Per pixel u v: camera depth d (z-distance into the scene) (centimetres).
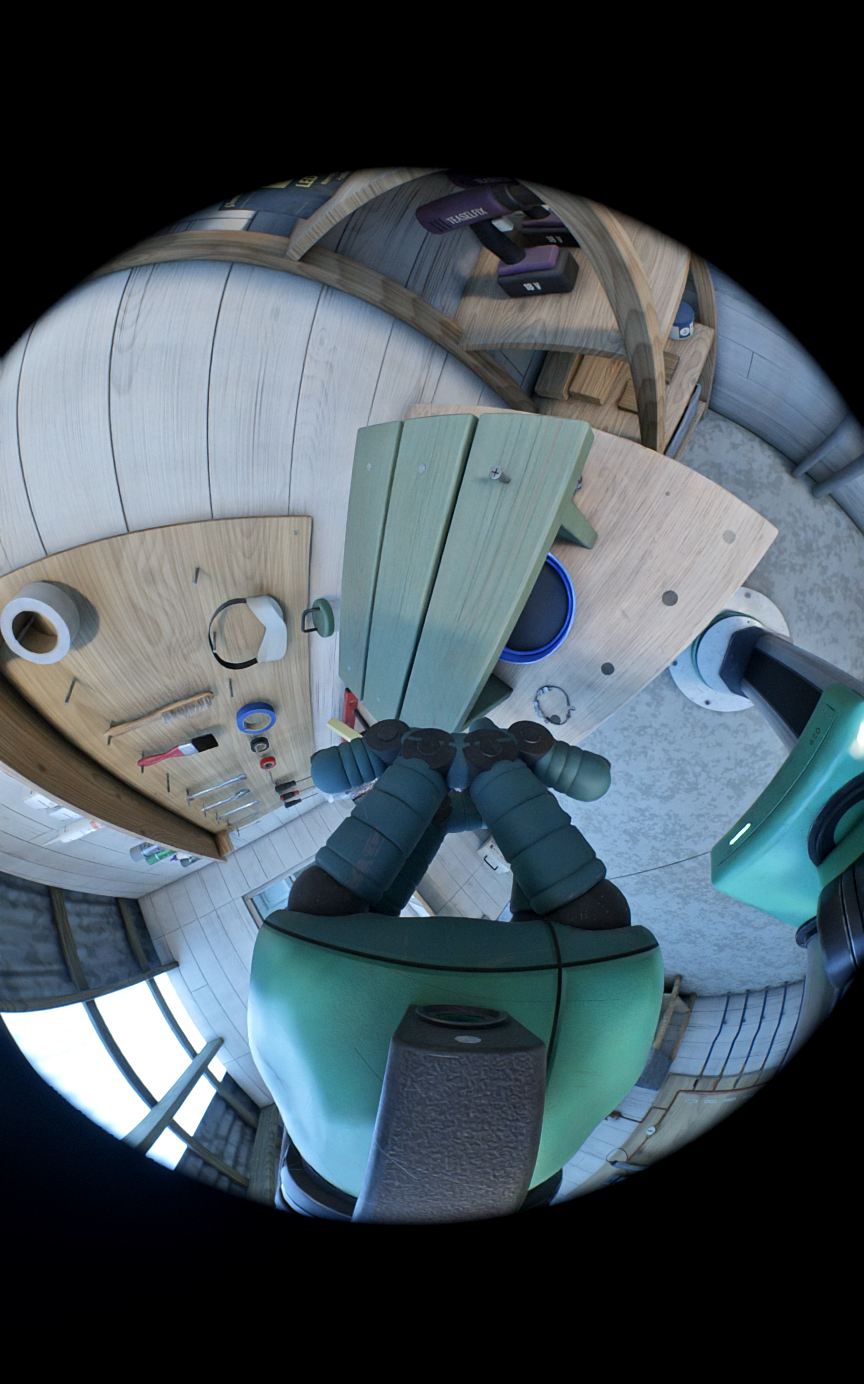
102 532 18.4
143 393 10.0
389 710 32.4
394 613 24.8
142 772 41.4
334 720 88.6
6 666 12.7
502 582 15.0
